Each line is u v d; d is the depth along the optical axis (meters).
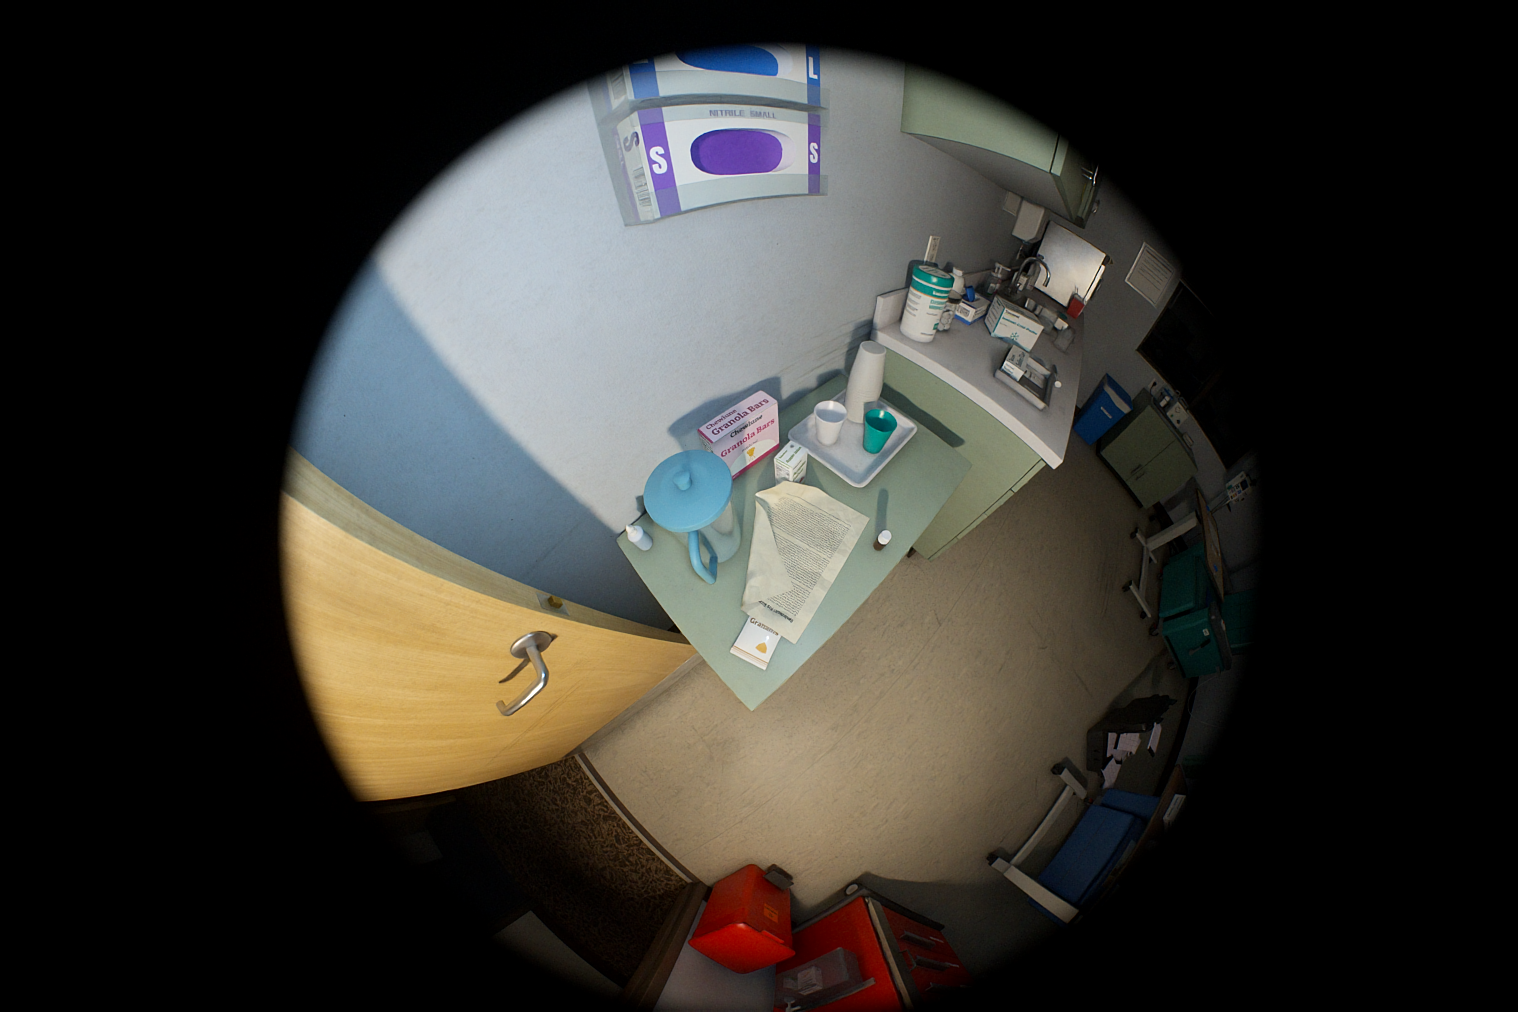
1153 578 1.132
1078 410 1.726
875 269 0.504
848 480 0.572
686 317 0.352
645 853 0.813
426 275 0.074
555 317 0.225
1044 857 0.560
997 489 0.708
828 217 0.328
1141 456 1.152
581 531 0.493
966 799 0.860
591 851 0.781
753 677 0.459
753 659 0.466
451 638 0.193
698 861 0.811
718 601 0.512
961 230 0.527
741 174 0.165
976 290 0.885
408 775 0.164
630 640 0.542
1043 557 1.301
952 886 0.631
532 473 0.341
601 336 0.287
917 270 0.478
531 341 0.223
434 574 0.150
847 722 1.080
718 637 0.487
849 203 0.316
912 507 0.568
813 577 0.522
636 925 0.565
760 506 0.553
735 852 0.838
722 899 0.599
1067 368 0.657
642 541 0.522
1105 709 0.880
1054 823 0.660
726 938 0.381
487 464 0.273
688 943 0.360
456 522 0.271
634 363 0.353
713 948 0.349
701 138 0.118
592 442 0.393
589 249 0.189
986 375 0.593
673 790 0.970
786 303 0.450
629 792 0.954
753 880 0.691
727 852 0.838
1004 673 1.089
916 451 0.625
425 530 0.229
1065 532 1.351
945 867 0.702
